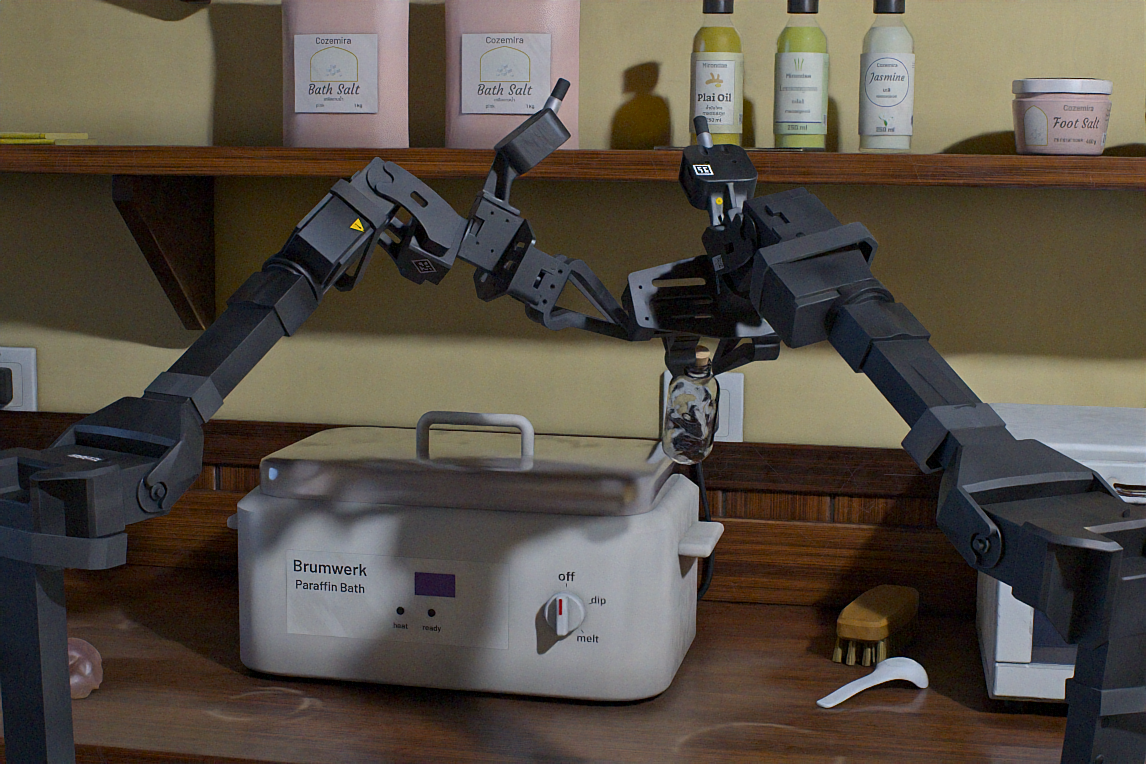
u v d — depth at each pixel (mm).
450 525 1471
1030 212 1720
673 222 1790
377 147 1638
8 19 1903
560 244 1816
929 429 966
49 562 981
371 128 1690
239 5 1850
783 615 1767
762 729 1419
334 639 1507
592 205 1804
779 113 1620
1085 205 1709
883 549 1777
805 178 1512
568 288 1821
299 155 1598
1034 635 1590
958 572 1765
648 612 1459
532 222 1819
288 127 1722
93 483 984
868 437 1780
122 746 1361
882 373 1007
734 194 1206
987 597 1526
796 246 1065
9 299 1946
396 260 1232
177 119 1880
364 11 1677
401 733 1400
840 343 1037
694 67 1631
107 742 1368
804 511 1799
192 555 1927
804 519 1800
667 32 1766
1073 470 948
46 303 1938
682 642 1564
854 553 1784
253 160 1607
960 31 1711
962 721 1443
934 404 976
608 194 1800
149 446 1049
